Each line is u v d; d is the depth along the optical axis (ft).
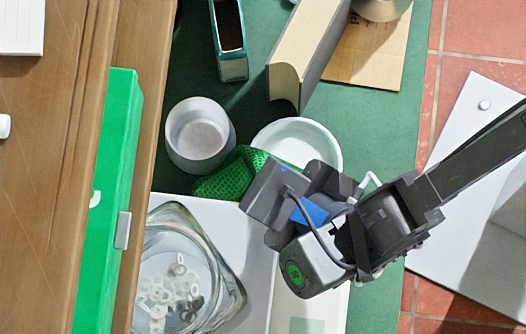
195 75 6.184
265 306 5.708
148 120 4.387
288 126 6.114
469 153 4.826
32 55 3.204
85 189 3.158
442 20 9.268
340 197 5.441
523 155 9.069
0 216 3.146
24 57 3.208
